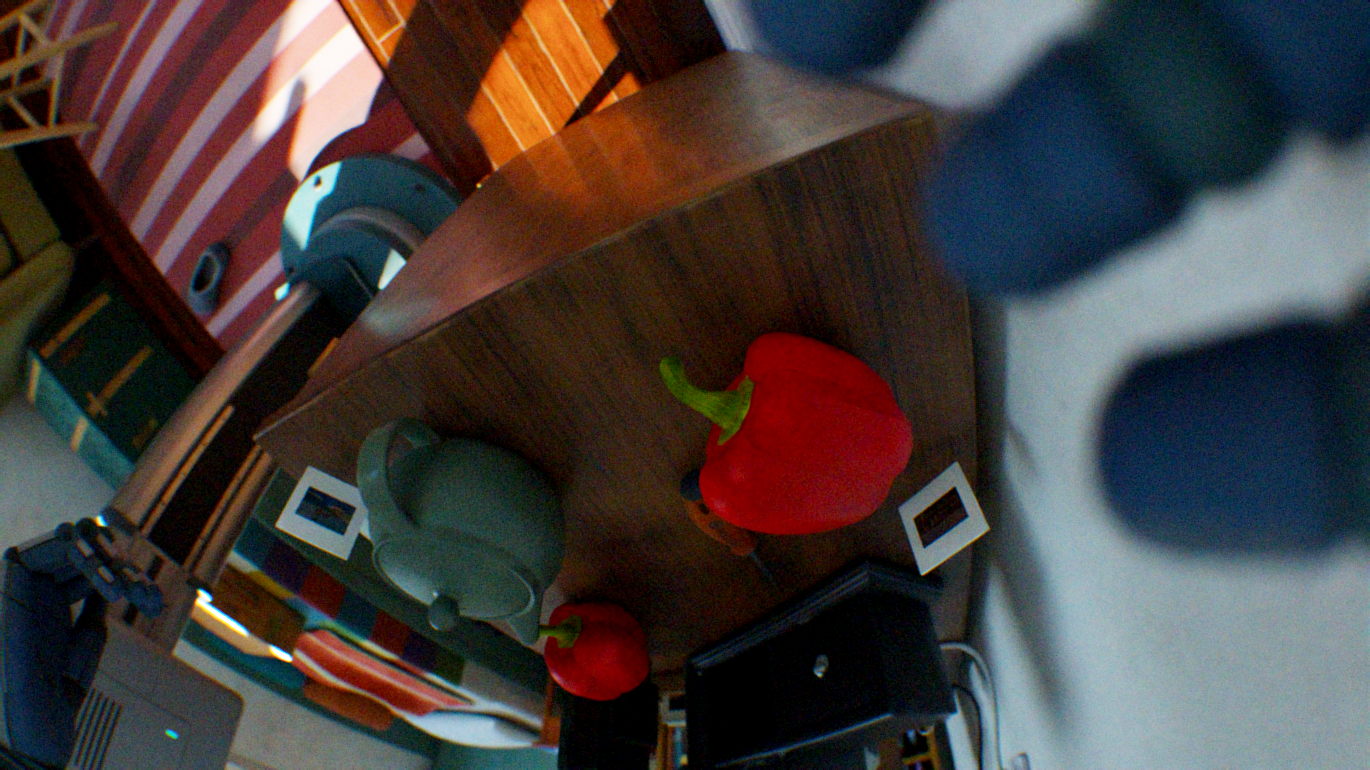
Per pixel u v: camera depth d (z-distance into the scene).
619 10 0.728
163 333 1.140
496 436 0.258
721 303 0.207
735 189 0.177
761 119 0.251
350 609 1.360
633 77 0.805
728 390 0.218
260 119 0.788
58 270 0.725
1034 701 0.290
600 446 0.261
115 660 0.245
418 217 0.915
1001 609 0.371
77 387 0.833
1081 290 0.140
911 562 0.344
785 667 0.360
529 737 1.928
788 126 0.221
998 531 0.338
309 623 1.347
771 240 0.189
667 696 0.475
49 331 0.759
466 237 0.378
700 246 0.191
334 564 1.350
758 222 0.184
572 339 0.219
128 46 0.596
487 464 0.231
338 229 0.825
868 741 0.316
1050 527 0.225
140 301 1.060
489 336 0.218
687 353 0.223
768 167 0.173
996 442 0.295
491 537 0.214
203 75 0.698
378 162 0.837
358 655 1.419
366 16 0.696
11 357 0.666
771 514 0.176
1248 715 0.056
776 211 0.181
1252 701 0.056
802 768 0.296
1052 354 0.179
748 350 0.204
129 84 0.657
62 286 0.772
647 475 0.275
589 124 0.594
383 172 0.851
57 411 0.846
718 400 0.196
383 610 1.470
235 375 0.657
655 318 0.212
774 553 0.327
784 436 0.169
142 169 0.803
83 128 0.647
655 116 0.408
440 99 0.816
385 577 0.232
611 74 0.801
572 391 0.238
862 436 0.169
